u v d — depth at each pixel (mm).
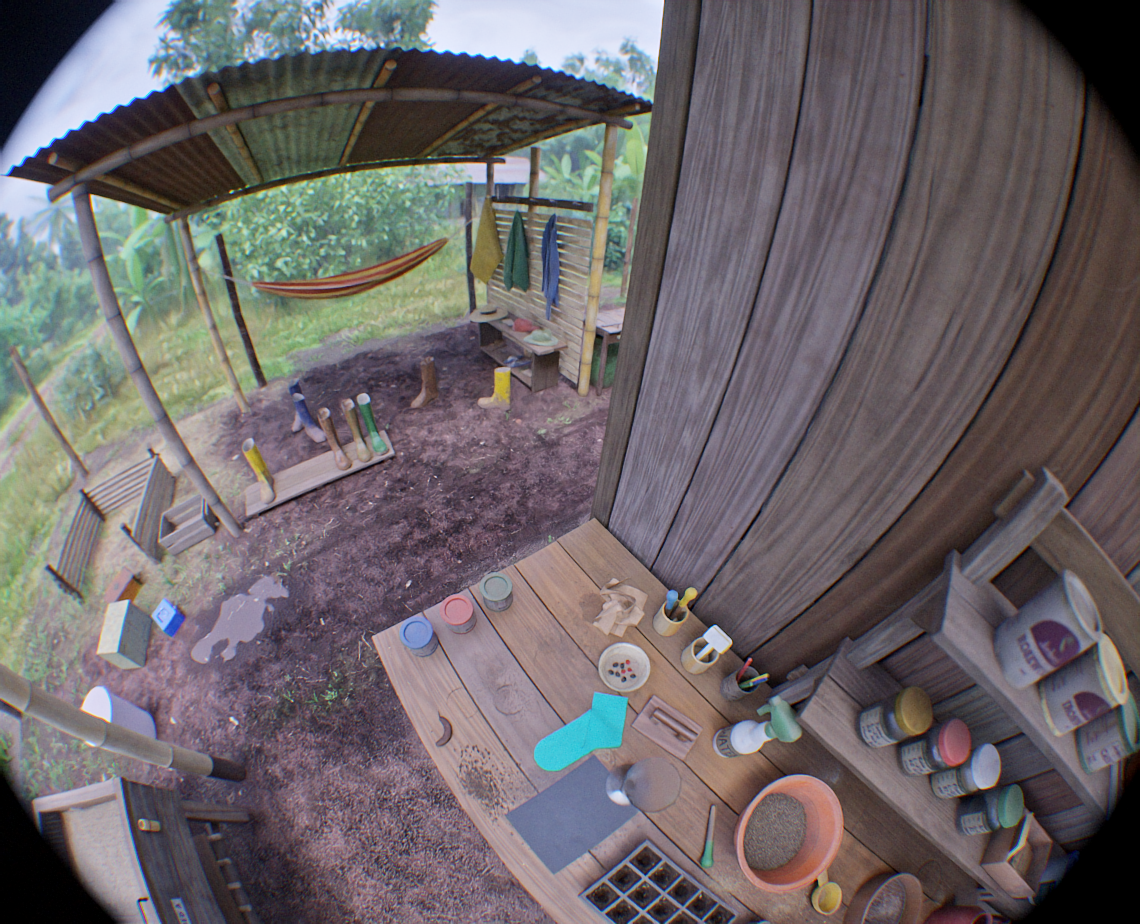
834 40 186
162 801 343
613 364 3210
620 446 938
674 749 625
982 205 176
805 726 418
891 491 421
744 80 318
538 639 835
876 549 465
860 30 150
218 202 1597
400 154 2397
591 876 417
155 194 944
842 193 319
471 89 1303
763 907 316
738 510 699
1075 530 155
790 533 609
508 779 574
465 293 5293
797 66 250
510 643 820
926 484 407
